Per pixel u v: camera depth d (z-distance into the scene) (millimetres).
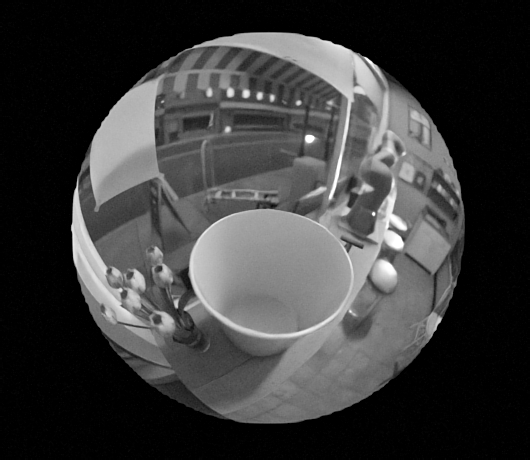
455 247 1001
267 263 492
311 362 996
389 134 752
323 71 467
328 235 342
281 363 378
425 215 1603
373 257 778
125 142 246
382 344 1006
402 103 1203
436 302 1051
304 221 379
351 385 695
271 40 221
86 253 221
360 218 876
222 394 256
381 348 968
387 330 1133
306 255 416
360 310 1403
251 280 532
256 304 552
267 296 583
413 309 1250
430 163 1393
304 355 400
